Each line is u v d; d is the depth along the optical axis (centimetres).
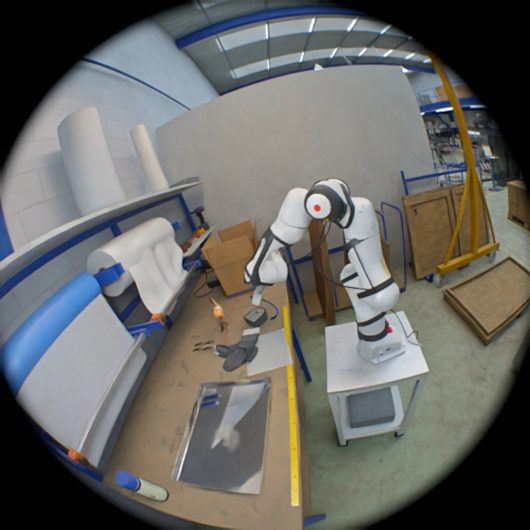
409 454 79.8
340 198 54.5
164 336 143.9
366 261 60.9
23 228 54.7
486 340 103.9
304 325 234.2
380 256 60.8
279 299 131.7
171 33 288.1
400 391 125.0
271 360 91.0
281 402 70.5
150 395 90.3
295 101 182.6
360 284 66.3
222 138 204.1
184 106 293.3
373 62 713.3
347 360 83.8
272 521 30.4
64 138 61.9
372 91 166.7
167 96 230.3
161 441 64.6
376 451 94.1
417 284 215.0
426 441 80.8
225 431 64.9
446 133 886.4
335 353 89.7
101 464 51.9
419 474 62.1
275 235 72.7
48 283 67.2
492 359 93.4
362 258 61.1
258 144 206.3
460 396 91.6
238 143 206.3
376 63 695.7
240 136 202.8
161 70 231.8
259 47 516.2
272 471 47.1
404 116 174.6
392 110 173.9
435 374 120.0
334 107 182.1
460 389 96.1
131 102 152.8
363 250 59.8
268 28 378.4
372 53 593.4
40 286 62.2
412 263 228.5
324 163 211.5
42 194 66.3
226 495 41.3
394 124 181.7
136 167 156.5
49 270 69.0
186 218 233.3
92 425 42.4
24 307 50.9
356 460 94.5
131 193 145.6
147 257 103.0
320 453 109.1
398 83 154.7
